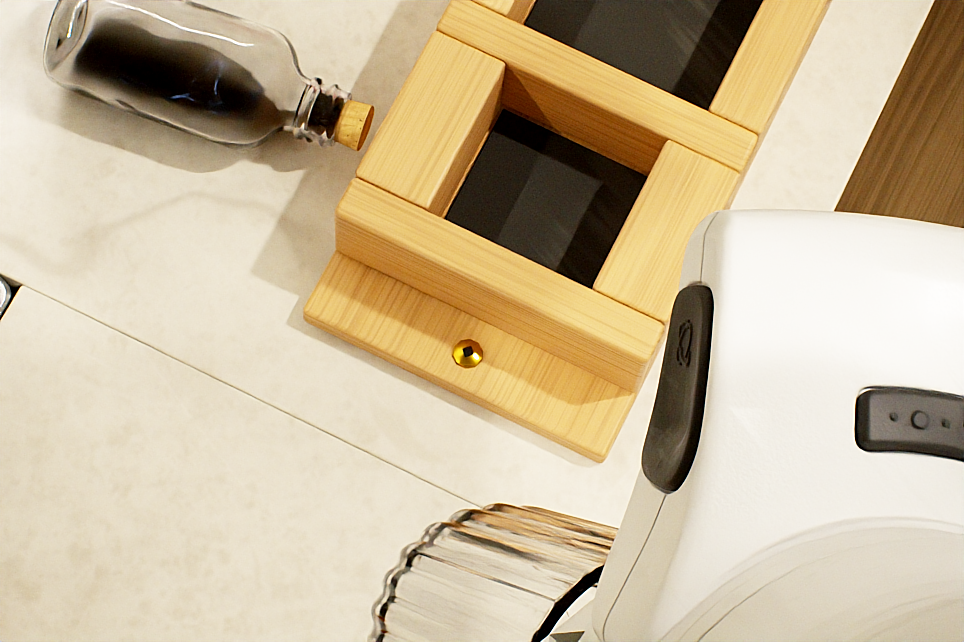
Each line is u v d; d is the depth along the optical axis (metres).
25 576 0.746
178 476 0.758
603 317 0.735
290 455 0.762
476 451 0.766
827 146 0.805
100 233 0.782
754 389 0.355
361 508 0.758
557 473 0.765
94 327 0.772
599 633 0.365
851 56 0.815
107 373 0.768
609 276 0.739
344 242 0.760
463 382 0.762
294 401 0.768
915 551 0.333
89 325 0.772
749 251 0.361
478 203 0.779
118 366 0.769
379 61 0.806
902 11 0.821
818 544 0.346
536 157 0.785
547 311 0.735
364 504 0.759
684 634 0.341
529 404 0.761
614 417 0.761
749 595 0.336
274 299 0.778
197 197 0.788
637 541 0.367
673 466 0.359
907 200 1.774
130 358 0.770
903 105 1.797
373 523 0.757
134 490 0.756
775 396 0.355
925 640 0.285
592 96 0.758
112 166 0.789
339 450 0.764
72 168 0.788
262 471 0.760
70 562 0.748
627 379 0.752
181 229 0.784
